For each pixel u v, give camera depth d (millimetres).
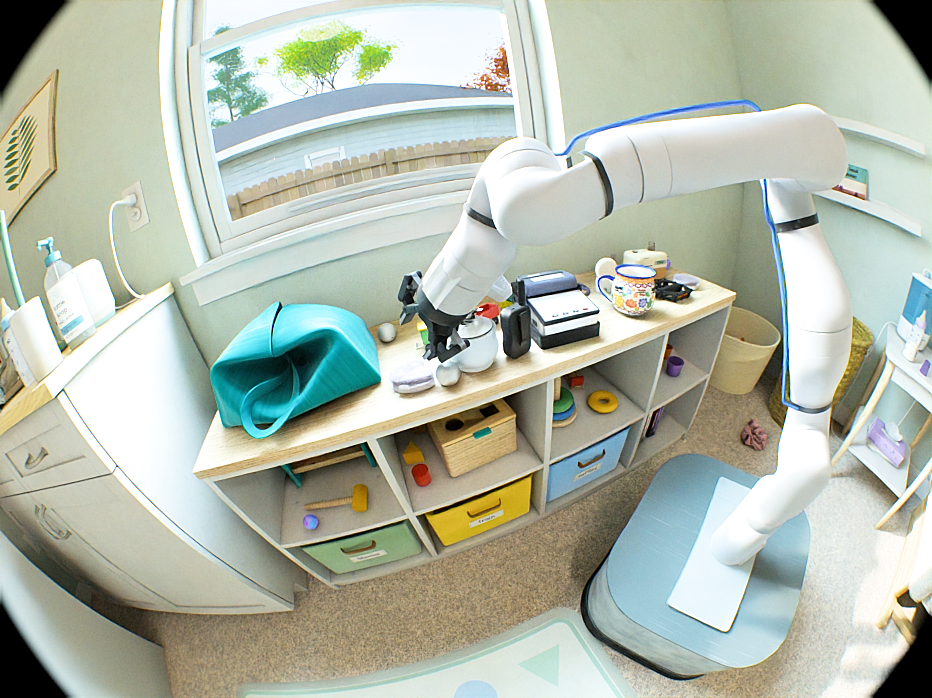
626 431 799
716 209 1035
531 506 851
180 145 444
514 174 213
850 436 512
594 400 805
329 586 713
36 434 147
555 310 570
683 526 492
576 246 885
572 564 721
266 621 578
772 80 588
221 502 518
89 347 246
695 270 1148
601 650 485
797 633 263
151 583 374
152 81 276
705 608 324
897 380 321
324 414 490
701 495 539
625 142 189
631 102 703
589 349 556
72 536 221
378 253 707
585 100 668
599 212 227
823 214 681
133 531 302
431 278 344
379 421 463
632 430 831
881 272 466
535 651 518
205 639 457
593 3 501
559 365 538
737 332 1266
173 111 380
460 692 440
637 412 766
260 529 493
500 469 688
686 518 505
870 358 584
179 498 387
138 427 341
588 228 870
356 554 664
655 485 598
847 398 723
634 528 524
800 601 339
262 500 552
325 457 690
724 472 566
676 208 953
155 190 419
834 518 472
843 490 525
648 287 590
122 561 314
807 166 132
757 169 159
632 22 551
